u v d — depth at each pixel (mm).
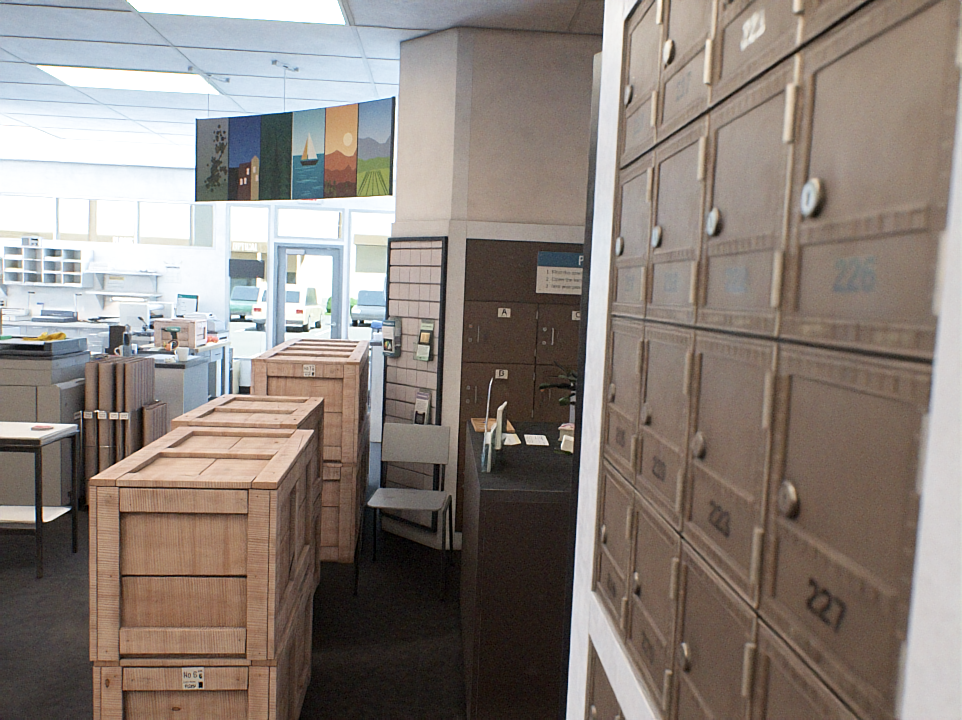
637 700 690
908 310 321
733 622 494
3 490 4792
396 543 4636
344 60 5053
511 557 2510
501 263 4441
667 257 666
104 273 10390
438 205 4473
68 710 2711
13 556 4158
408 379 4642
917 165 319
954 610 277
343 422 4208
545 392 4519
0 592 3684
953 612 277
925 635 292
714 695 522
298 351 4891
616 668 771
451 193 4399
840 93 384
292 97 6115
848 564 358
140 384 5192
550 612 2535
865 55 362
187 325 7713
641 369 736
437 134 4456
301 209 10496
